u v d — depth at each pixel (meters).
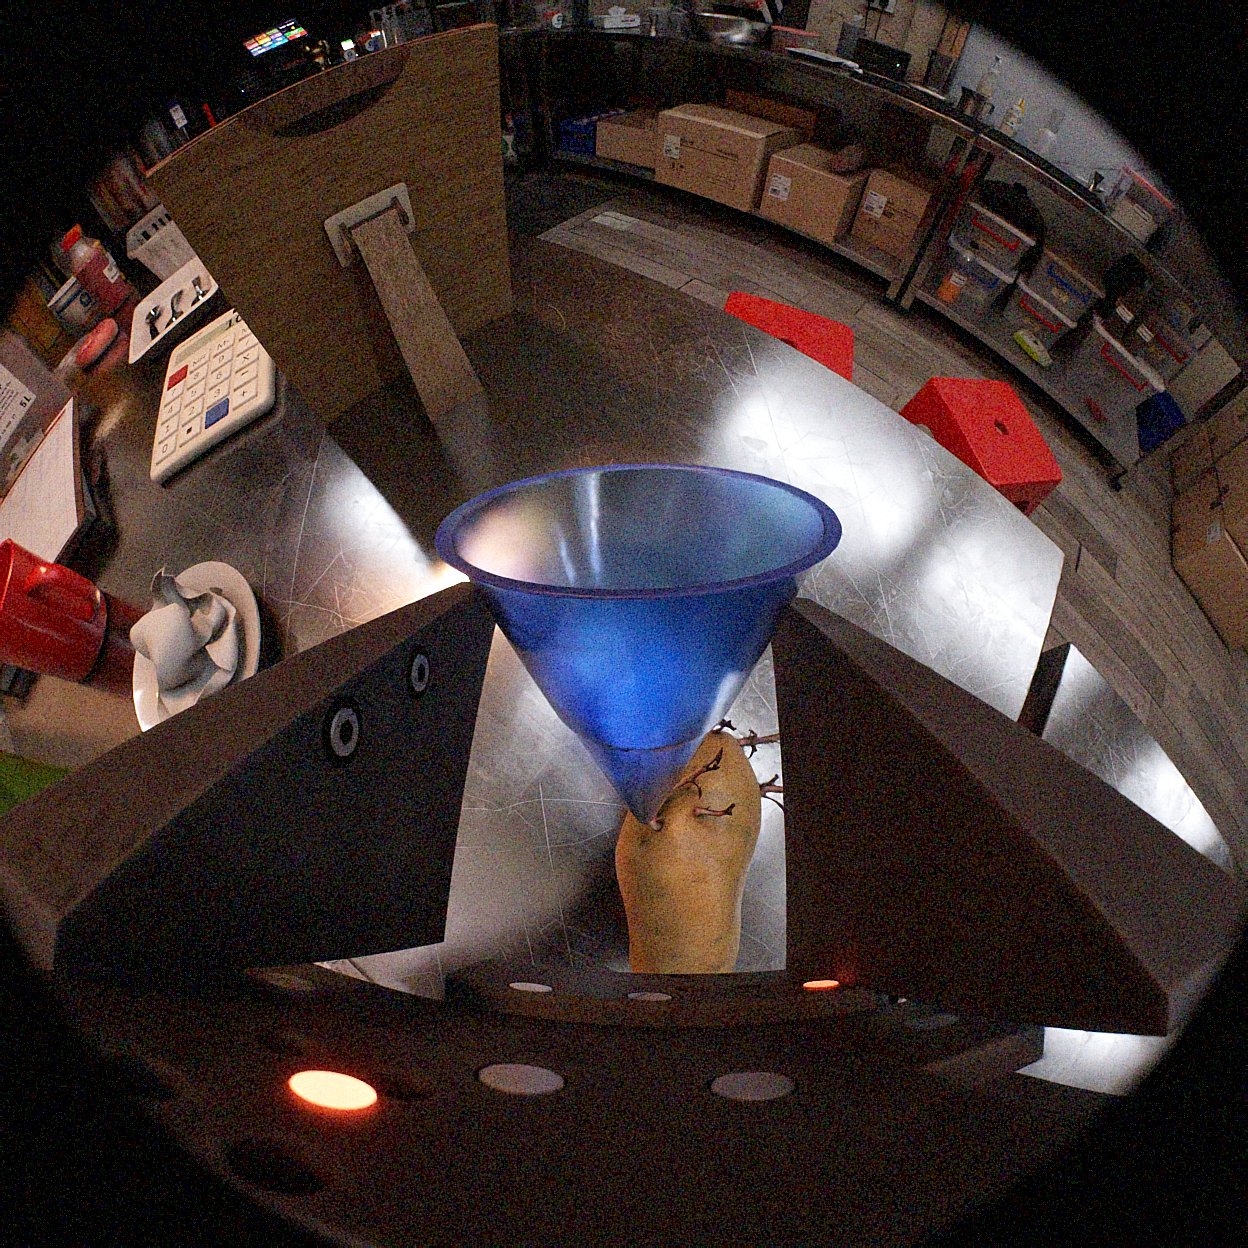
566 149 1.631
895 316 1.437
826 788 0.068
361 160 0.127
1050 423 1.318
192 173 0.078
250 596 0.208
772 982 0.056
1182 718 0.965
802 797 0.077
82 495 0.230
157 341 0.290
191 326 0.321
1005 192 0.961
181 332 0.313
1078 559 1.143
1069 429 1.318
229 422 0.255
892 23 0.746
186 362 0.276
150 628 0.168
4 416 0.217
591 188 1.702
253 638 0.204
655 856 0.148
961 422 0.712
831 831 0.063
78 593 0.175
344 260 0.168
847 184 1.113
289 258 0.147
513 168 1.828
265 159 0.096
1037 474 0.687
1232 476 0.845
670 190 1.707
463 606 0.086
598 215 1.616
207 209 0.096
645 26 0.988
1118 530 1.183
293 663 0.052
